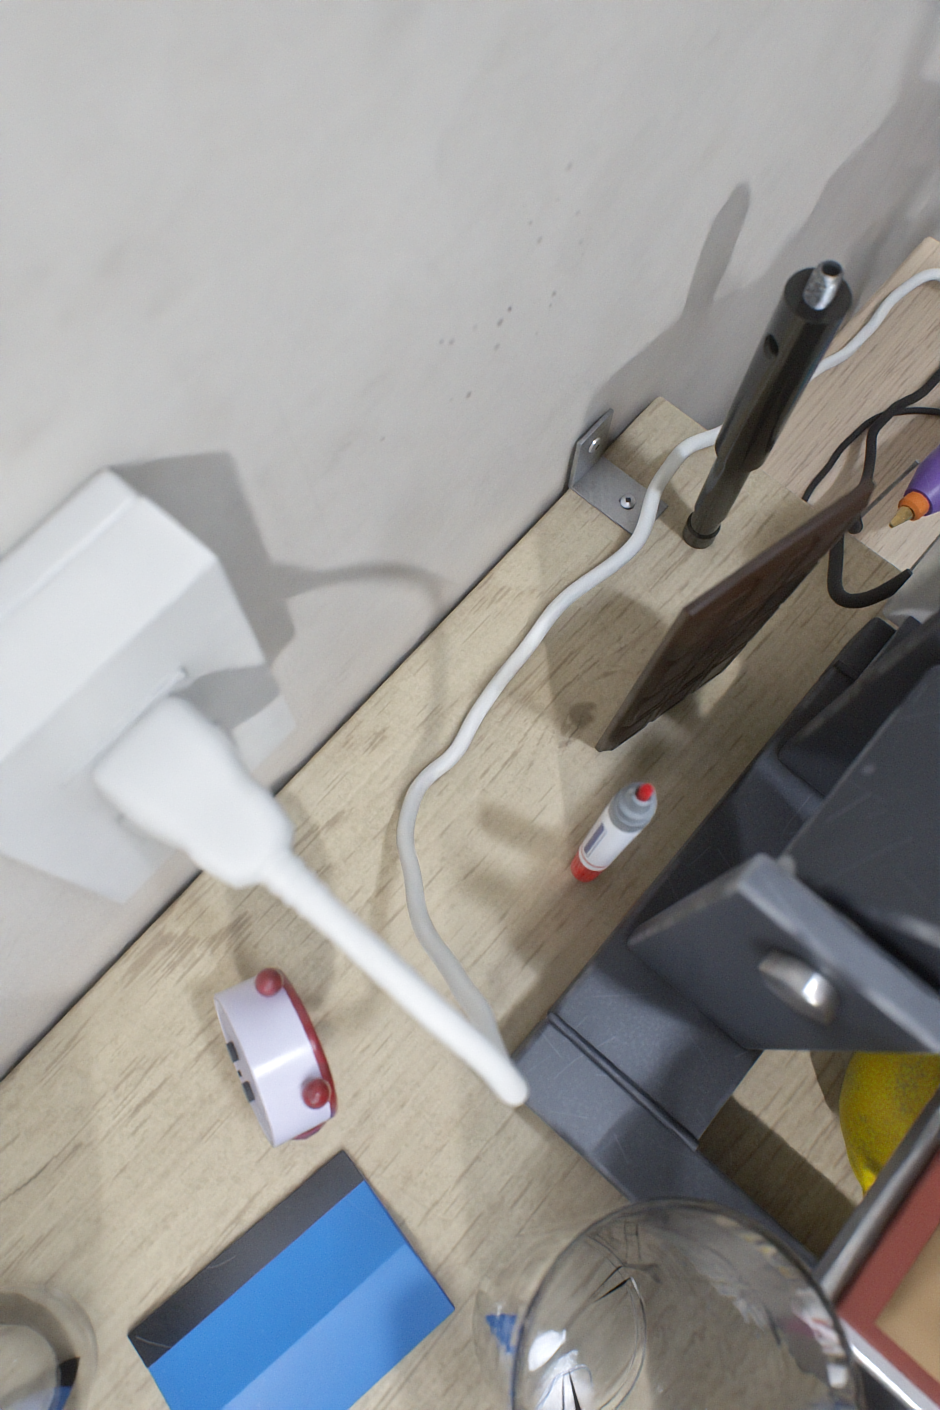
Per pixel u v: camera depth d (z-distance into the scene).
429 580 0.442
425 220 0.252
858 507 0.317
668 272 0.423
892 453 0.678
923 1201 0.302
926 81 0.551
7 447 0.191
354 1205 0.406
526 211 0.290
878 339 0.704
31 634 0.204
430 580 0.443
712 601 0.304
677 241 0.406
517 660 0.472
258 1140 0.416
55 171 0.160
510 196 0.277
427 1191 0.411
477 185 0.260
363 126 0.211
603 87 0.279
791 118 0.418
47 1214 0.406
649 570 0.495
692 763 0.466
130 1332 0.392
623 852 0.454
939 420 0.686
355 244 0.235
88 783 0.228
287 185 0.204
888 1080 0.374
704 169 0.378
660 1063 0.393
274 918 0.442
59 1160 0.412
